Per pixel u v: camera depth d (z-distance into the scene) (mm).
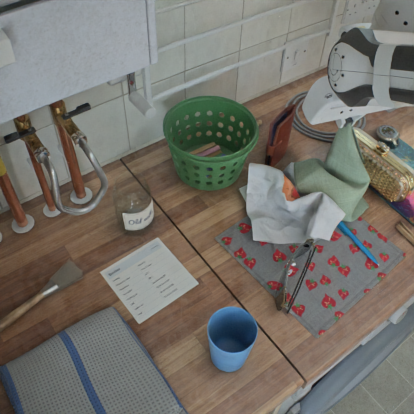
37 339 753
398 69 470
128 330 751
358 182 906
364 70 525
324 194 875
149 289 822
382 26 612
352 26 724
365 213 953
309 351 758
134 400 679
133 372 709
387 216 950
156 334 768
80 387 689
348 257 879
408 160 1057
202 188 970
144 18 486
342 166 907
